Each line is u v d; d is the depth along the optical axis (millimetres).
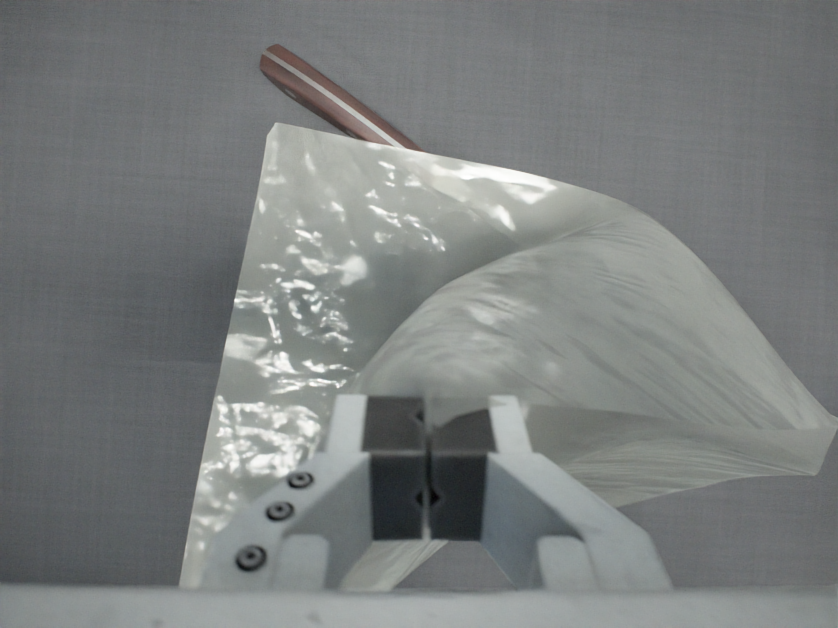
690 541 350
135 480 338
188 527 339
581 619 55
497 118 346
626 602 57
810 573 353
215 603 57
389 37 343
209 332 339
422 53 344
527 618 55
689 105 350
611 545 72
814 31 353
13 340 335
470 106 345
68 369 336
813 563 353
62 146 337
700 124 350
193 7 339
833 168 353
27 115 336
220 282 340
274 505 77
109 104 338
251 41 341
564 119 347
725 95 351
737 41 351
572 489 82
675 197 350
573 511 77
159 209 339
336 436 92
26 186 336
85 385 337
